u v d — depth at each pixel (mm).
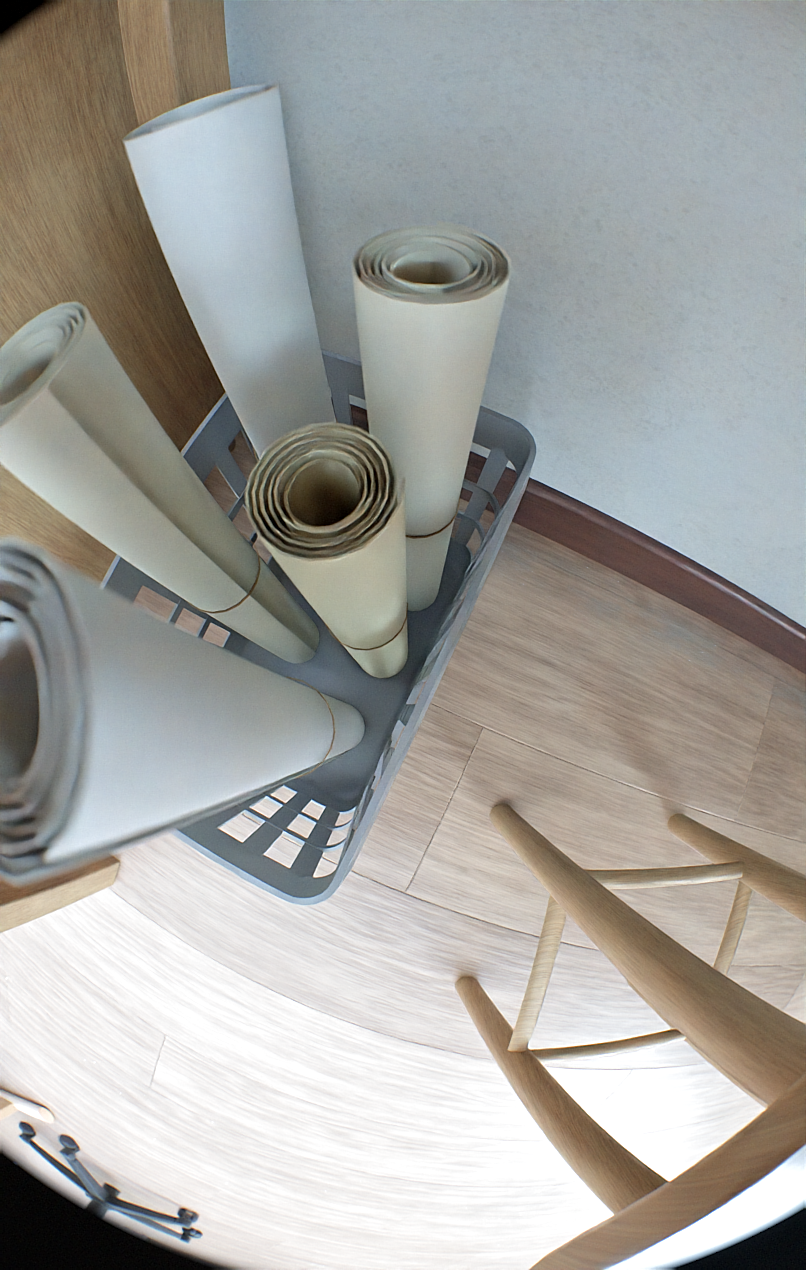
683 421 289
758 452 274
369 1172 239
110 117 96
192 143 66
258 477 139
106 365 98
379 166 191
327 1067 323
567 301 245
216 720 83
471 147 164
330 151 184
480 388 170
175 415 349
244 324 142
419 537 281
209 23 53
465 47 99
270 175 93
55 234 134
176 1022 316
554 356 293
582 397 318
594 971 385
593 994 376
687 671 488
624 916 193
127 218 177
